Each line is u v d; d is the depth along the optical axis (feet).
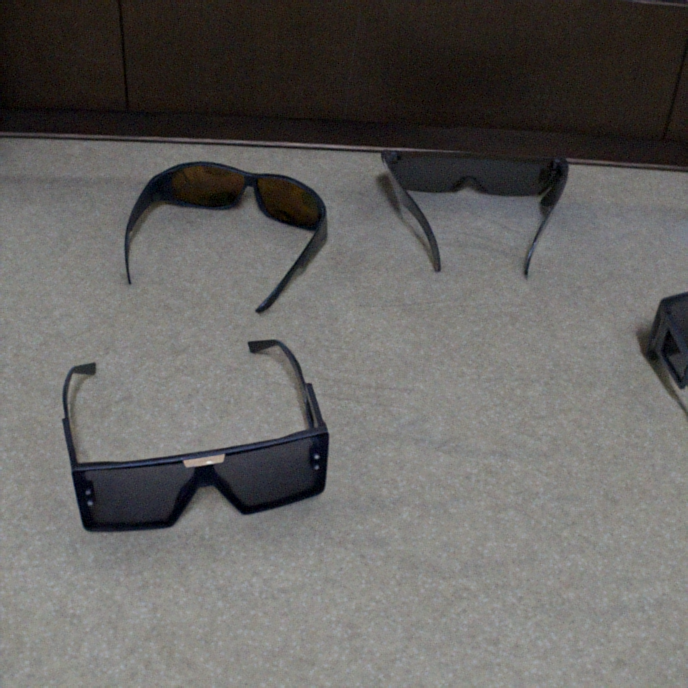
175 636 1.875
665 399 2.421
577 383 2.448
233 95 3.197
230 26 3.048
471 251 2.826
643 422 2.360
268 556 2.025
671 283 2.767
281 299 2.627
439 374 2.448
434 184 3.014
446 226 2.909
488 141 3.249
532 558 2.053
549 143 3.263
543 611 1.957
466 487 2.187
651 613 1.962
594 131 3.260
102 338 2.481
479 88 3.172
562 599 1.980
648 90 3.162
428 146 3.204
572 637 1.915
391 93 3.188
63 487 2.126
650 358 2.500
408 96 3.193
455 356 2.498
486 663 1.866
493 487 2.190
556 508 2.154
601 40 3.058
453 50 3.091
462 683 1.832
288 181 2.787
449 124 3.255
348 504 2.136
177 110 3.232
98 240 2.778
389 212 2.947
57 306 2.562
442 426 2.319
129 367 2.410
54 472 2.155
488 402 2.385
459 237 2.872
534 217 2.969
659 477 2.233
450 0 2.988
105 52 3.103
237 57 3.114
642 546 2.087
